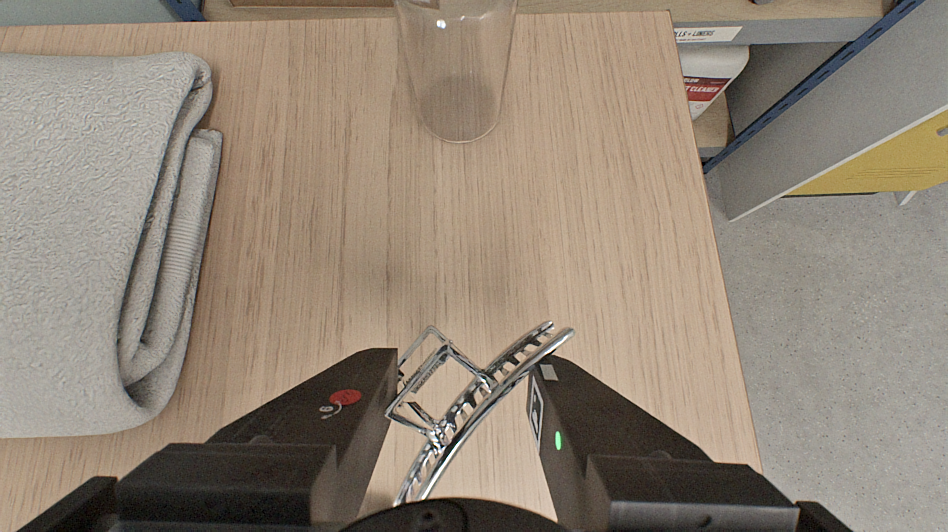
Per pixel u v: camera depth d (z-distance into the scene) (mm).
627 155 248
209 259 229
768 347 1058
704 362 217
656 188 243
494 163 246
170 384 205
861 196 1170
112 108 202
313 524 68
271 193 240
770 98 977
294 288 225
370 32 270
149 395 199
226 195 239
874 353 1057
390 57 265
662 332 221
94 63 223
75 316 171
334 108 255
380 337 219
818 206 1161
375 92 258
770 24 652
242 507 66
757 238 1135
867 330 1072
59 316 170
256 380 213
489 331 220
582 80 262
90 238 182
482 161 246
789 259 1120
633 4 652
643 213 239
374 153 247
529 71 263
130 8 527
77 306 172
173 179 211
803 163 890
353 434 92
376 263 230
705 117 1060
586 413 107
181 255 211
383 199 239
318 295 225
